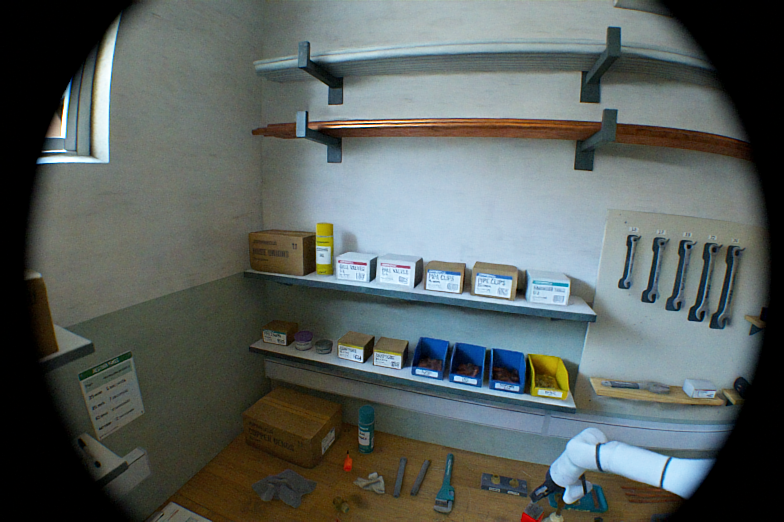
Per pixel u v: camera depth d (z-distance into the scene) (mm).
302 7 1184
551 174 1067
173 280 1005
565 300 981
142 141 844
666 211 984
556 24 967
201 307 1129
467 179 1146
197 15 931
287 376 1492
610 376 1103
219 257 1193
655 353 1045
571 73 987
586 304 1017
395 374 1162
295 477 1091
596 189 1035
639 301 1032
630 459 603
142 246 888
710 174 919
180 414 1056
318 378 1444
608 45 745
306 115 1015
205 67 1010
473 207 1158
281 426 1218
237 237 1274
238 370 1344
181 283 1037
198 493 1032
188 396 1090
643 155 973
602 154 1010
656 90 922
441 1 1049
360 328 1380
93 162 718
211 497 1026
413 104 1147
